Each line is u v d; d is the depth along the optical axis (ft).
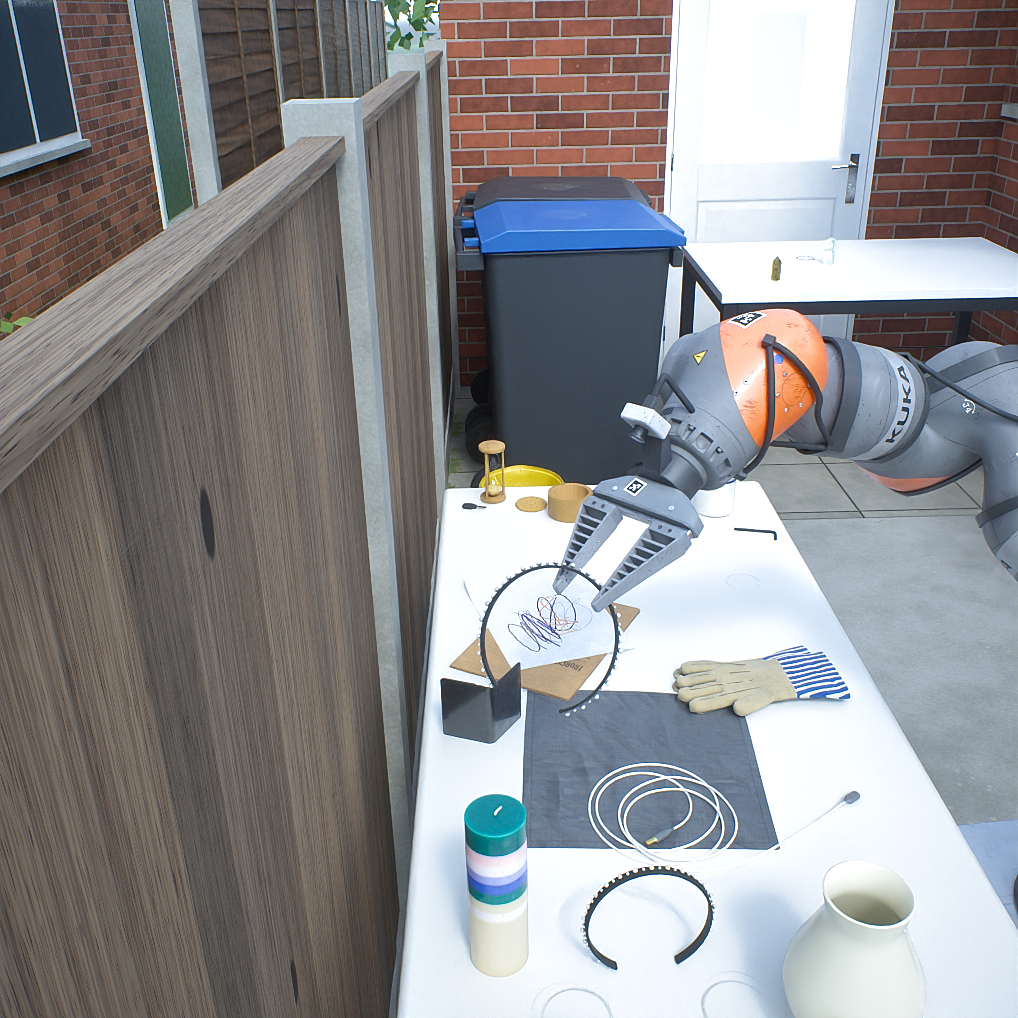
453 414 15.862
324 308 4.195
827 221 16.018
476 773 4.698
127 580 1.886
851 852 4.216
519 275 11.336
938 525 12.207
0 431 1.328
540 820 4.413
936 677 9.460
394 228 7.256
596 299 11.524
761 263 13.105
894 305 11.858
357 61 33.224
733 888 4.056
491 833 3.434
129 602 1.894
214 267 2.349
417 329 9.194
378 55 39.330
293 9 22.470
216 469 2.529
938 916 3.912
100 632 1.763
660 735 4.913
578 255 11.277
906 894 3.226
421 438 9.316
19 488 1.461
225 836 2.518
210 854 2.392
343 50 30.104
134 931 1.897
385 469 5.366
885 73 15.093
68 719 1.608
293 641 3.376
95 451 1.752
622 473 11.555
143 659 1.960
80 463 1.692
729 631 5.725
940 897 3.995
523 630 5.748
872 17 14.776
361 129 4.708
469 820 3.492
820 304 11.844
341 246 4.680
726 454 3.412
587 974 3.708
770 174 15.686
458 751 4.840
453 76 15.016
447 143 15.117
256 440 2.940
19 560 1.459
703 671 5.258
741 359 3.445
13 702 1.440
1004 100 15.232
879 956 3.148
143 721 1.955
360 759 4.928
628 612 5.900
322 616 3.960
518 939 3.658
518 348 11.731
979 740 8.641
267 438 3.067
